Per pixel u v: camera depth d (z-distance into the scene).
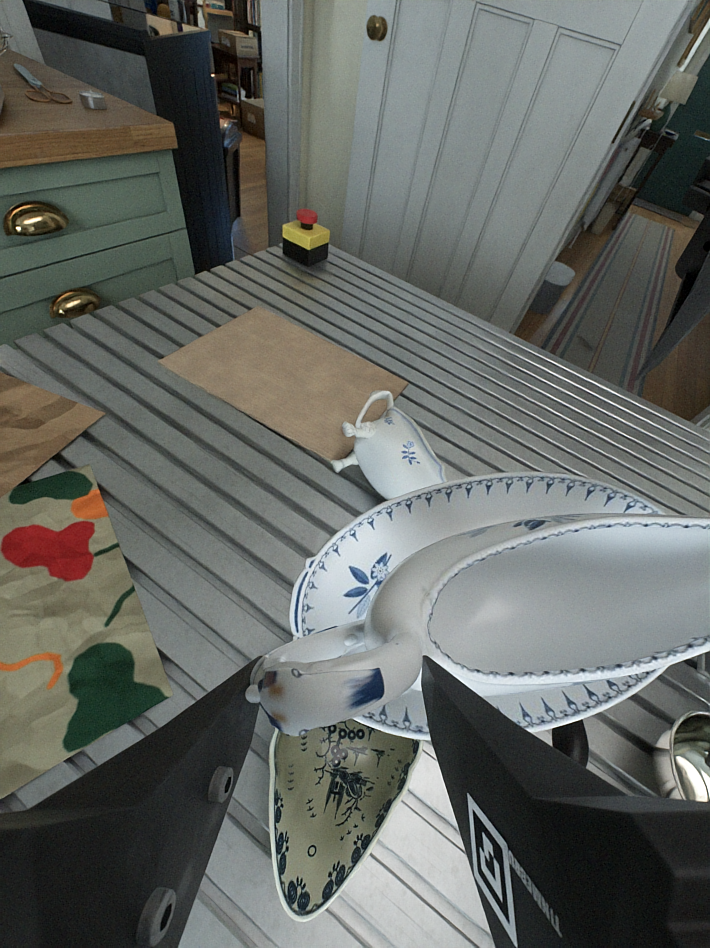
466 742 0.080
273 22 1.376
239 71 3.598
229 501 0.411
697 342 2.773
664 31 0.998
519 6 1.081
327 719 0.070
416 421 0.533
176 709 0.284
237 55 3.486
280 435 0.479
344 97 1.538
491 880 0.069
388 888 0.248
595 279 3.149
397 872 0.262
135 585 0.331
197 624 0.332
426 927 0.240
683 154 5.021
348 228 1.736
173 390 0.482
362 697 0.072
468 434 0.543
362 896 0.243
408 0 1.180
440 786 0.285
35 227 0.601
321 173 1.781
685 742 0.330
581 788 0.061
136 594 0.326
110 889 0.050
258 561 0.375
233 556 0.363
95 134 0.606
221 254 1.912
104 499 0.386
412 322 0.688
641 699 0.356
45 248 0.646
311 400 0.508
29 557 0.327
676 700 0.359
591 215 3.350
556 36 1.089
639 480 0.541
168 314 0.573
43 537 0.340
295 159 1.692
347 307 0.678
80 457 0.397
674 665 0.380
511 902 0.063
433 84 1.278
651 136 3.610
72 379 0.458
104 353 0.495
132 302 0.571
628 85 1.087
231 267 0.689
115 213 0.713
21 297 0.654
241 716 0.091
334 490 0.432
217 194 1.748
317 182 1.819
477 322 0.734
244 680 0.095
